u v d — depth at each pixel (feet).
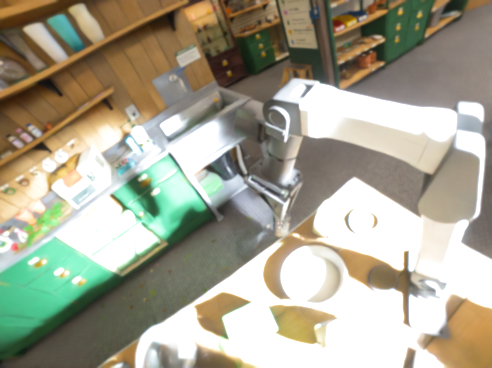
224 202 6.460
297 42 8.953
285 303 1.822
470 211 0.675
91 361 4.685
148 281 5.927
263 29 12.806
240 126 1.287
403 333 1.351
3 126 4.220
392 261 1.727
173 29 5.069
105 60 4.657
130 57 4.928
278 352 1.553
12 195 4.906
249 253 5.592
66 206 4.715
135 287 5.906
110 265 5.714
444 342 1.250
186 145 5.105
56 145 4.949
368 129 0.805
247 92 12.789
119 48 4.683
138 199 5.007
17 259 3.967
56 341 5.387
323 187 6.242
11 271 4.098
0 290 4.181
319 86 0.953
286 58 15.006
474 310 1.304
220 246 6.028
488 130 5.465
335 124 0.886
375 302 1.566
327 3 6.474
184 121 6.216
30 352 5.428
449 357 1.204
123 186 4.650
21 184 4.796
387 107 0.765
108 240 5.229
